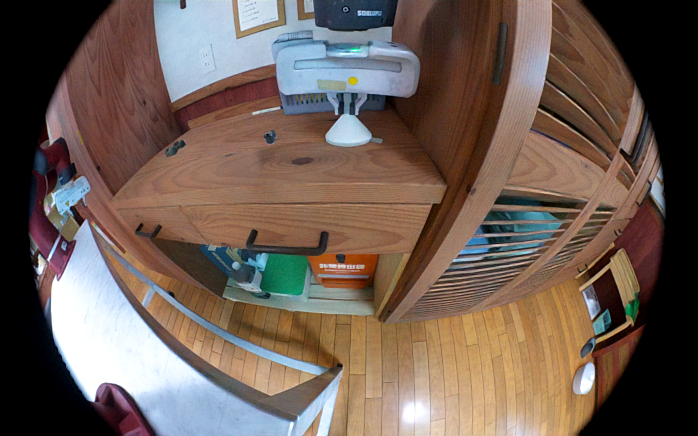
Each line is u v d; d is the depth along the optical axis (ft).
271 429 0.201
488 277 1.218
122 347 0.206
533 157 0.430
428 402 1.580
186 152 1.193
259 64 1.531
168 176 0.901
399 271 1.353
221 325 2.448
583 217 0.611
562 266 1.273
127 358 0.188
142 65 0.825
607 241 0.933
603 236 0.811
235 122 1.641
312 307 2.653
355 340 2.408
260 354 1.702
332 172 0.742
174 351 0.295
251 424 0.201
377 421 1.466
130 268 1.663
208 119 1.925
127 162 1.134
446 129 0.649
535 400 0.870
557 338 1.524
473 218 0.679
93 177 0.727
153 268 2.689
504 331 2.098
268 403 0.285
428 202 0.736
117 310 0.299
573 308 1.760
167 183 0.828
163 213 0.871
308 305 2.676
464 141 0.529
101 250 0.580
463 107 0.494
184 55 1.184
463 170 0.604
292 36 0.491
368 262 2.266
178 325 2.260
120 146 0.970
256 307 2.766
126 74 0.646
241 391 0.303
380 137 1.006
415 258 1.103
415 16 0.640
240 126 1.460
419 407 1.548
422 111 0.891
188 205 0.825
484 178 0.528
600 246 1.023
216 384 0.261
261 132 1.218
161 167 1.073
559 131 0.337
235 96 1.774
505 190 0.567
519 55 0.214
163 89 1.391
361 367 2.102
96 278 0.351
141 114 1.167
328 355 2.246
